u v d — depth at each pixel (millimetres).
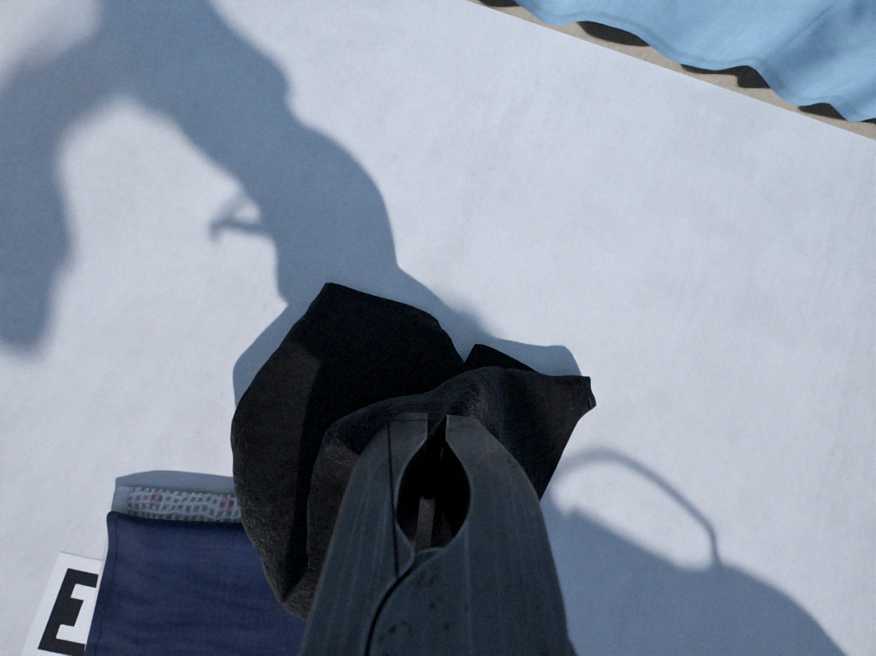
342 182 271
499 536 103
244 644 217
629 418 275
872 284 312
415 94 286
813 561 278
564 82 301
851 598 278
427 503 196
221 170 263
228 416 245
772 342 295
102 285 245
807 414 292
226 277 255
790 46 297
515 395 246
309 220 265
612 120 302
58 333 239
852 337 304
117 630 215
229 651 216
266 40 277
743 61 318
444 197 279
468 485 122
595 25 376
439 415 192
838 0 262
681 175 303
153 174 257
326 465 208
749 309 296
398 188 276
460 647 77
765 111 320
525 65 299
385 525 102
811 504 283
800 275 305
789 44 297
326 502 204
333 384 245
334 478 210
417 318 256
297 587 189
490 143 288
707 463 278
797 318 300
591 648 253
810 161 319
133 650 211
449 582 90
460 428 157
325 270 263
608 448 271
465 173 283
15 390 233
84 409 236
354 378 248
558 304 279
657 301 288
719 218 303
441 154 282
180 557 216
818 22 276
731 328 293
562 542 259
